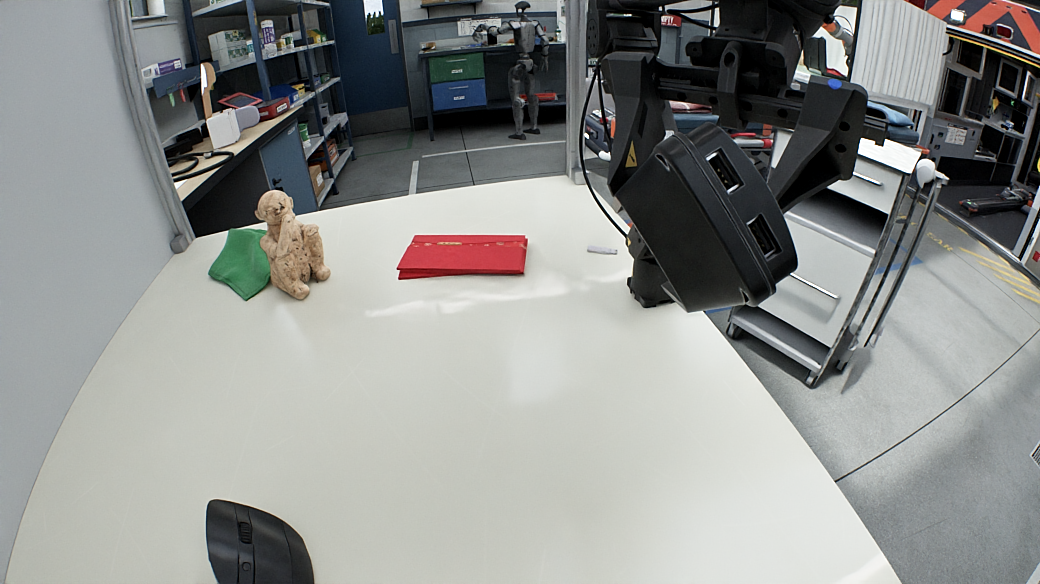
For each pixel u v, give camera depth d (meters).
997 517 0.742
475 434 0.358
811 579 0.224
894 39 2.079
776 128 1.106
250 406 0.374
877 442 1.122
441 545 0.272
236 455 0.323
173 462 0.304
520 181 0.836
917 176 0.914
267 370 0.418
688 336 0.454
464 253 0.585
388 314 0.499
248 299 0.529
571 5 0.638
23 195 0.274
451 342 0.457
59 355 0.331
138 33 1.062
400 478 0.319
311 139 2.688
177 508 0.265
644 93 0.216
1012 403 1.090
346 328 0.478
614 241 0.629
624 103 0.216
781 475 0.302
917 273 1.953
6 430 0.207
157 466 0.297
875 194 0.945
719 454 0.328
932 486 0.930
